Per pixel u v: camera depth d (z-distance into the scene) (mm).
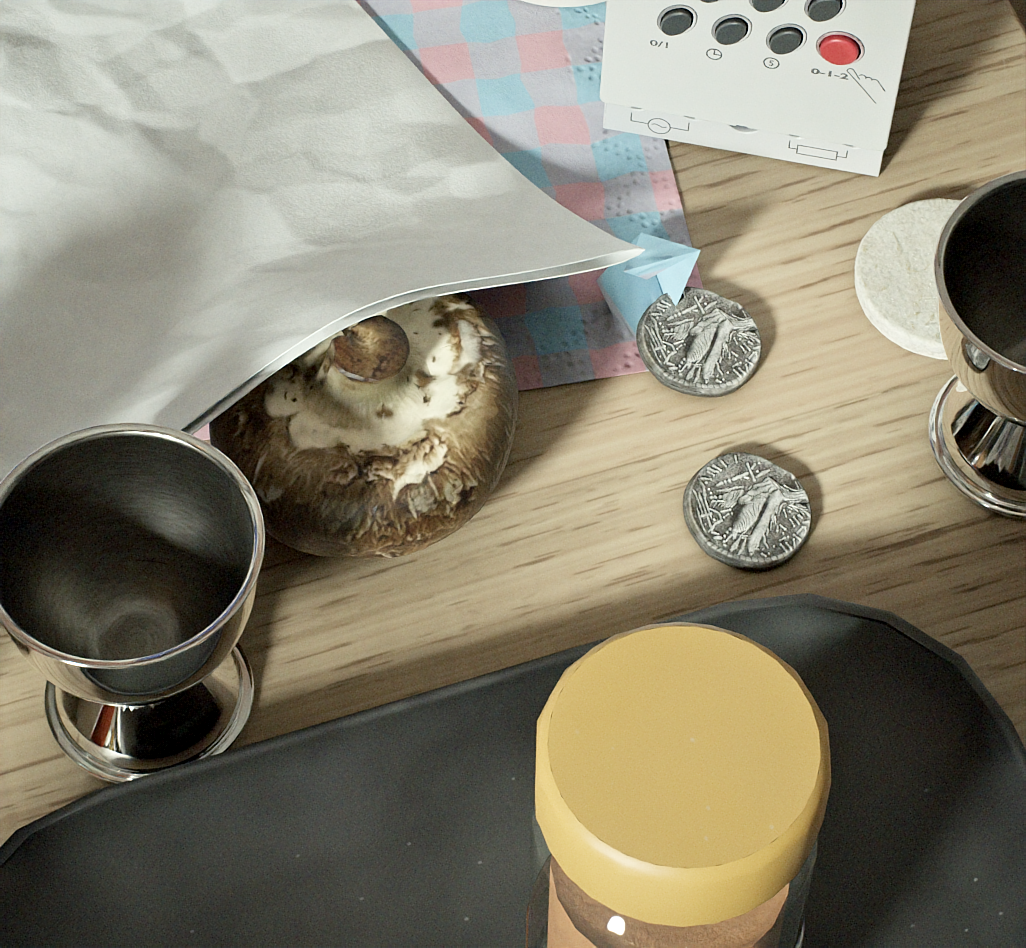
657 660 449
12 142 641
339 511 560
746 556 585
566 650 556
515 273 584
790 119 619
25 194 633
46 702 568
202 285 616
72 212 631
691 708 445
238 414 568
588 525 592
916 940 537
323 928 538
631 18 604
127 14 661
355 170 636
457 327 577
